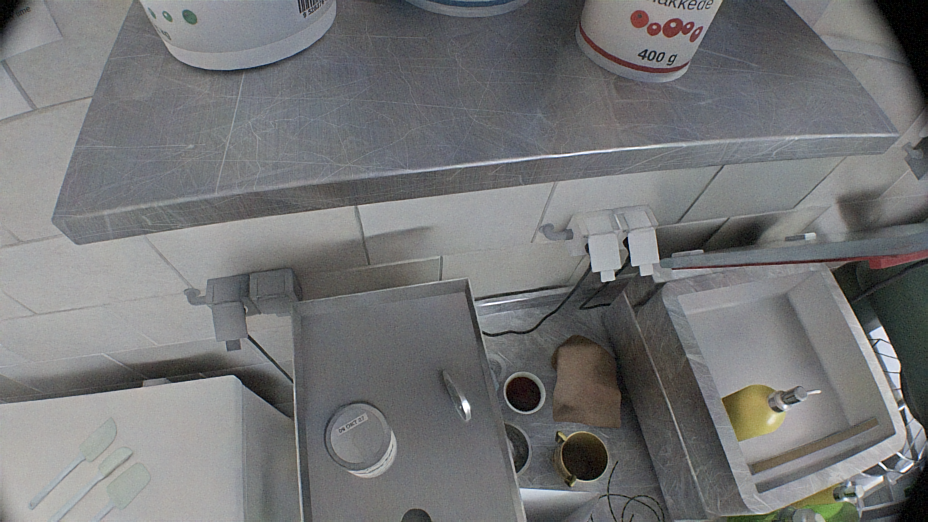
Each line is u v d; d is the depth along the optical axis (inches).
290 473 47.19
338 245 27.52
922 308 28.18
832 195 34.05
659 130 8.85
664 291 30.15
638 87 9.49
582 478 32.40
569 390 36.17
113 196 7.45
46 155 16.98
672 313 29.36
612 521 32.17
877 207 38.08
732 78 9.95
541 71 9.55
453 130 8.53
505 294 38.94
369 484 21.09
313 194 8.05
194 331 34.01
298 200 8.12
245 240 25.26
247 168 7.86
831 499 27.91
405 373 23.76
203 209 7.80
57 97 14.89
